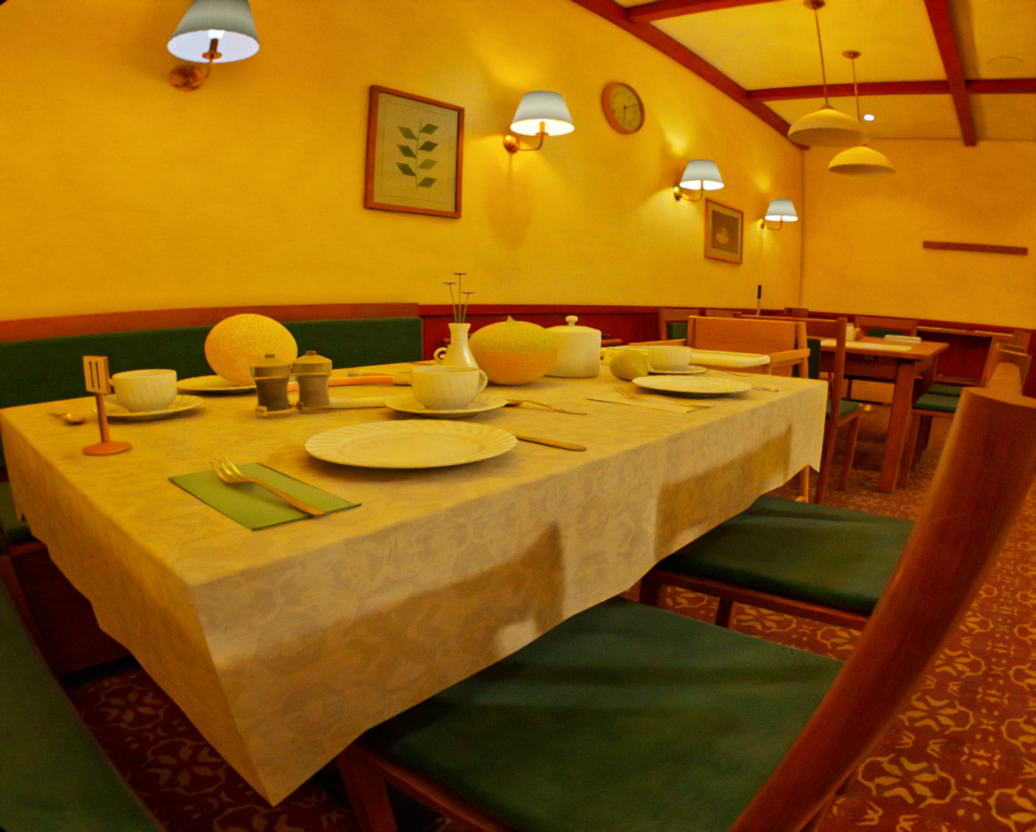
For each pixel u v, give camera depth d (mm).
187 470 513
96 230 1294
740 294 4316
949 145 4230
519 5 2156
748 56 3151
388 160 1904
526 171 2423
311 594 364
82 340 1256
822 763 218
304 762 368
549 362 1039
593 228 2841
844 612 769
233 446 606
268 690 344
